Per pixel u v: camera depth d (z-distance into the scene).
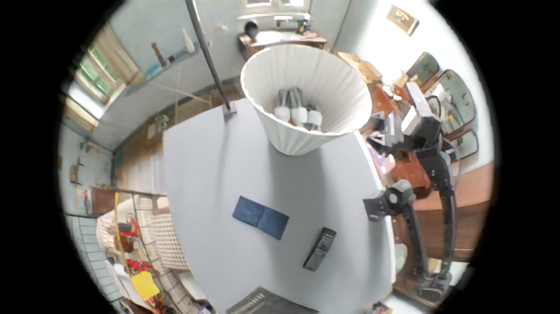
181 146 0.438
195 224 0.363
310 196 0.407
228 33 0.932
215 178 0.411
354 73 0.237
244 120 0.475
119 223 0.393
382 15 0.441
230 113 0.472
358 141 0.471
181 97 1.455
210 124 0.467
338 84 0.298
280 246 0.359
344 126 0.275
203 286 0.289
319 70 0.304
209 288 0.289
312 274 0.328
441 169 0.108
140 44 0.425
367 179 0.428
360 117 0.220
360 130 1.540
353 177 0.429
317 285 0.313
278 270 0.333
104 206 0.638
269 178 0.419
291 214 0.390
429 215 0.484
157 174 1.262
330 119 0.372
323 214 0.391
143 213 0.631
